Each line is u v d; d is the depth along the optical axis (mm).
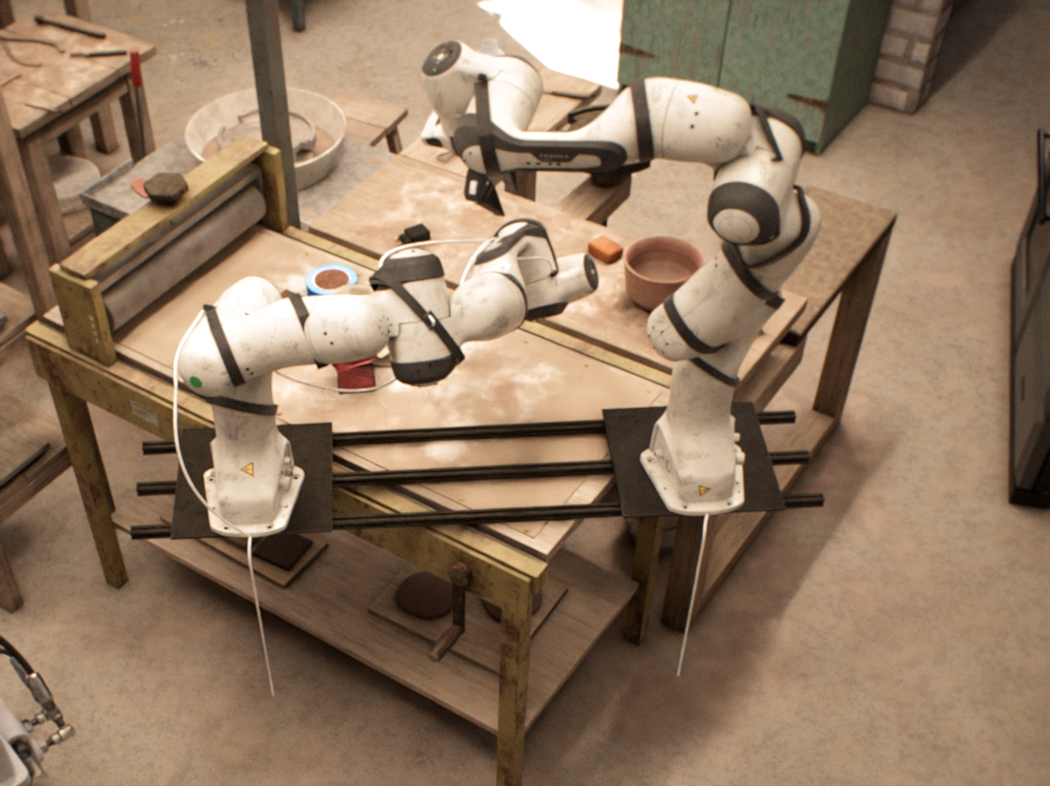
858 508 3615
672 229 4492
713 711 3196
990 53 5175
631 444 2579
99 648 3395
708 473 2423
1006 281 4239
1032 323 3705
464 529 2501
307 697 3269
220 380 2227
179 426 2798
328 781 3108
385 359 2791
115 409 2911
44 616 3473
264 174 3064
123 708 3268
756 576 3470
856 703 3195
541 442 2631
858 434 3805
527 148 1991
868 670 3258
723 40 4654
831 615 3375
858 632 3336
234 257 3077
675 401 2418
